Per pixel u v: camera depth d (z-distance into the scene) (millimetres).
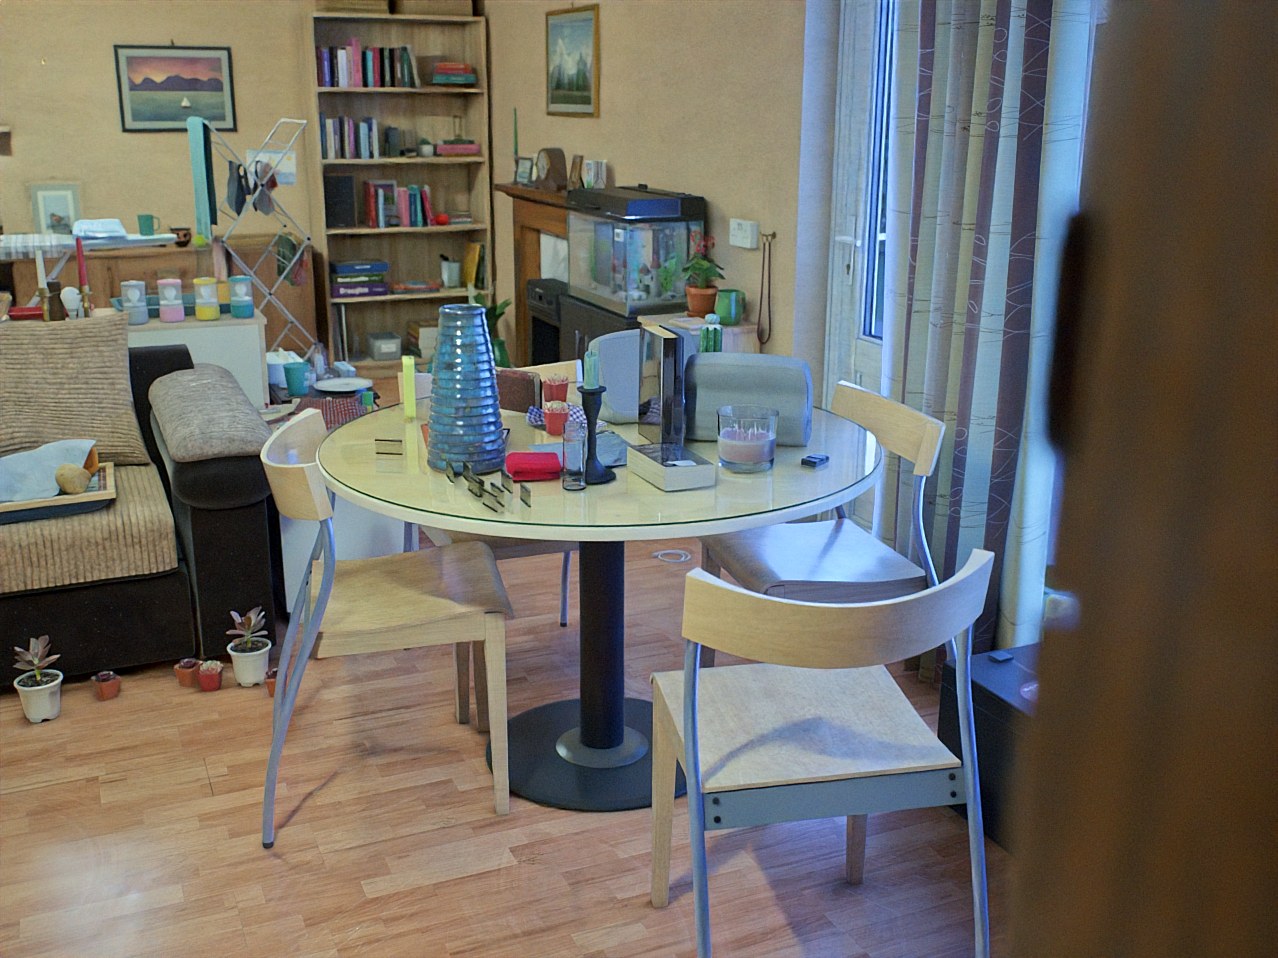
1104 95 272
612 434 2861
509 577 4183
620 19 5331
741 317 4655
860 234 4170
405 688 3398
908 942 2388
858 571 2947
